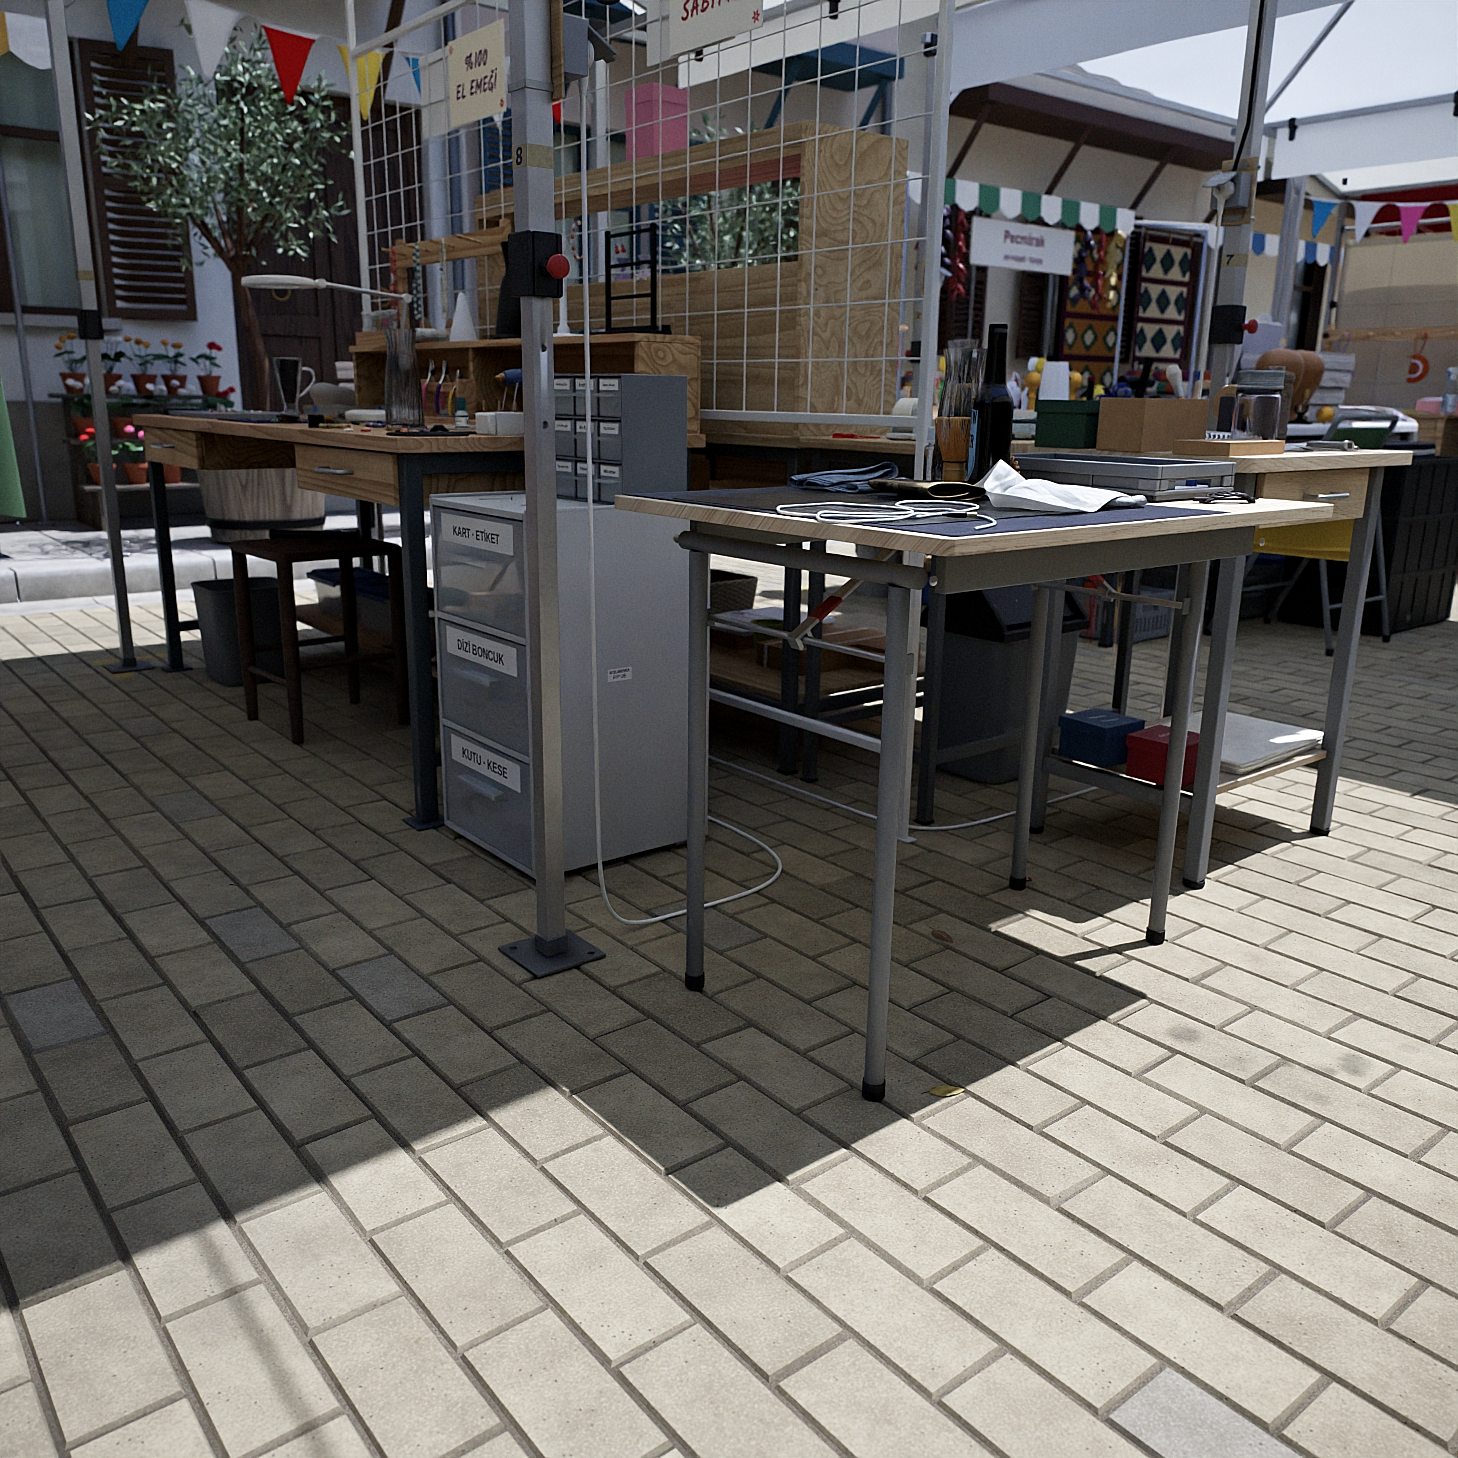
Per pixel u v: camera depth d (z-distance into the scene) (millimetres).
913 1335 1137
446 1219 1285
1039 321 11237
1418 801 2686
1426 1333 1150
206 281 6843
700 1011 1726
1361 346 7726
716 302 2600
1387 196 7672
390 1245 1245
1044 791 2431
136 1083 1526
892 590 1351
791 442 2574
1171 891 2173
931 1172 1376
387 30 6879
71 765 2789
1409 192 7573
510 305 2973
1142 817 2563
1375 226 7546
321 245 7283
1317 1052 1644
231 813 2493
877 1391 1073
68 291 6622
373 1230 1269
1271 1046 1657
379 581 3614
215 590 3645
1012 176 10667
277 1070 1560
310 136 7117
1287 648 4327
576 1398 1059
